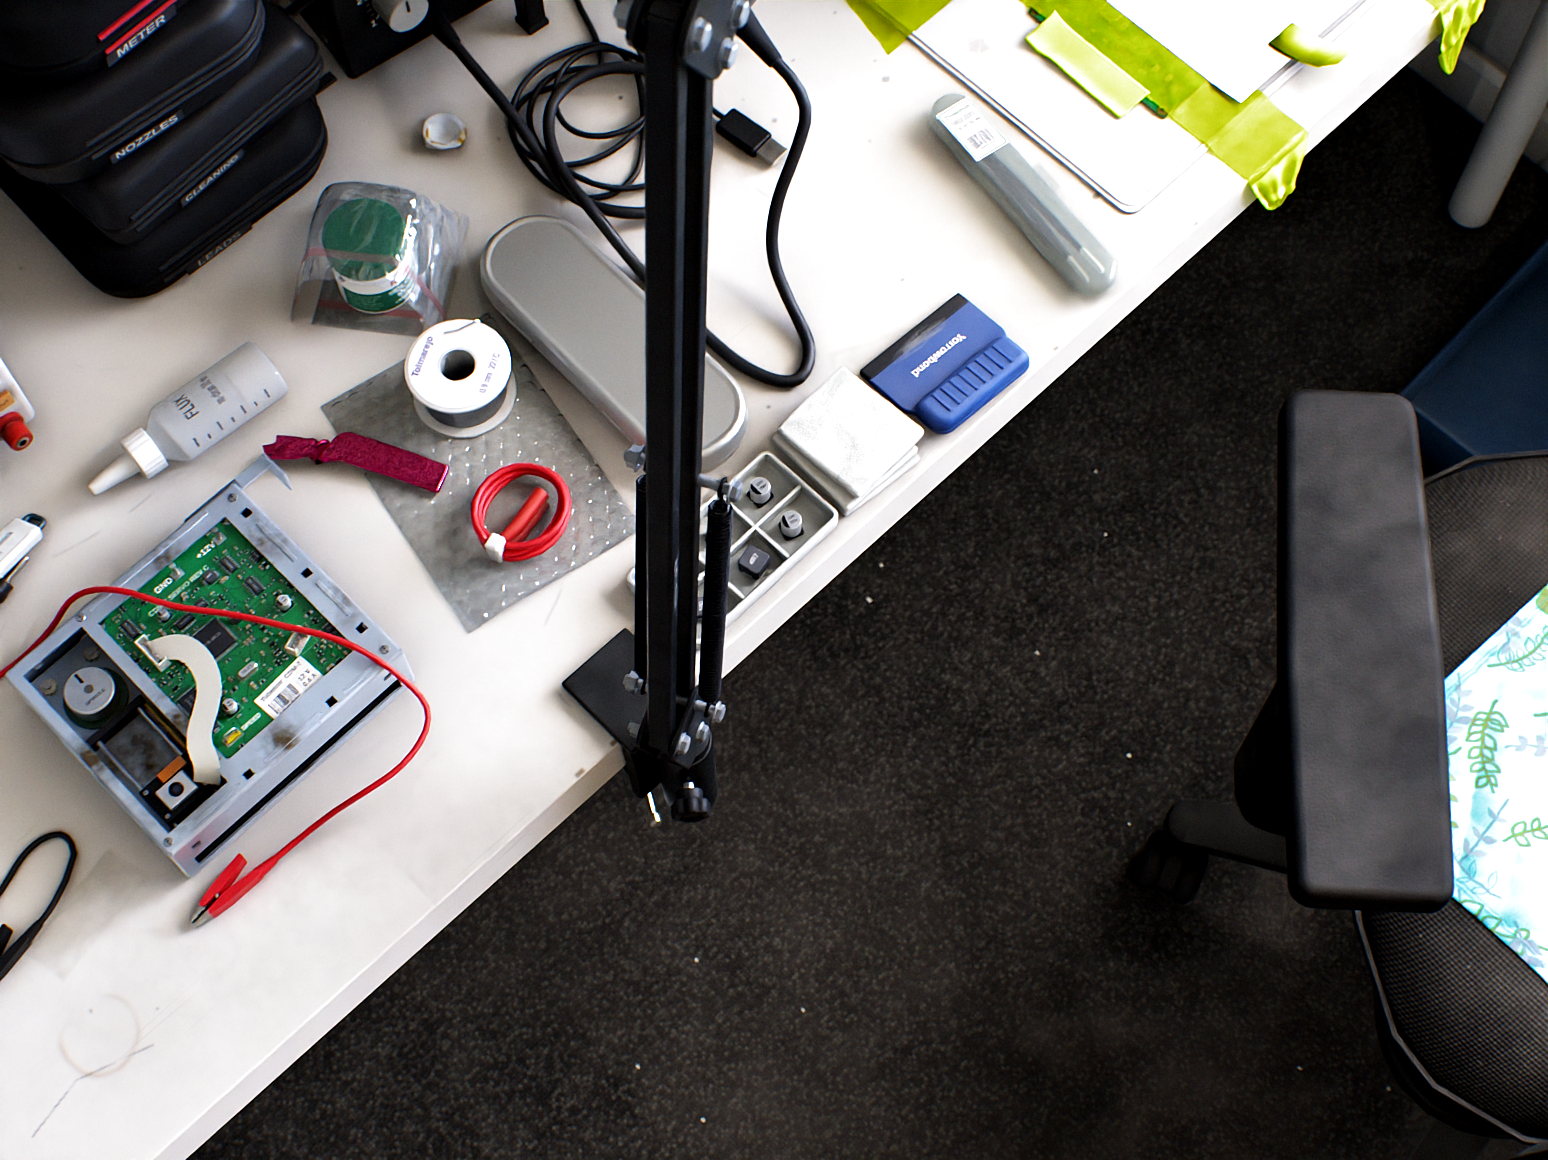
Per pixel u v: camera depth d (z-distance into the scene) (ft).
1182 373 6.506
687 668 3.211
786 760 6.034
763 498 3.633
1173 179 3.912
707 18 2.113
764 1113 5.651
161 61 3.472
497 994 5.780
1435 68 6.852
